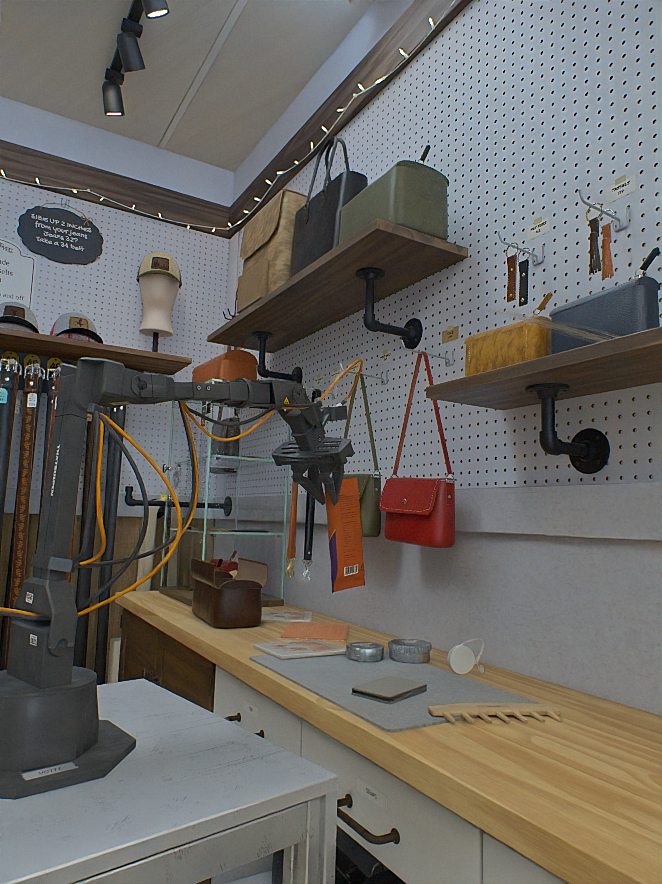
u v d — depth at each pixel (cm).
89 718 68.5
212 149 263.4
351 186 157.7
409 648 119.3
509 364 107.6
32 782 59.7
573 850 54.1
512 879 62.5
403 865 76.8
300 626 154.5
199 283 267.1
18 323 210.4
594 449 105.4
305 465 108.0
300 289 161.4
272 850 60.1
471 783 66.3
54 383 221.6
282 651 123.2
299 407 98.1
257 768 67.0
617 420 103.3
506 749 76.6
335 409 108.4
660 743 80.5
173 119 243.8
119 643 224.8
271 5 188.4
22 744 62.4
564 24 120.9
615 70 109.8
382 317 166.5
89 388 73.4
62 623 66.8
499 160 133.1
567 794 64.4
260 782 63.5
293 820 62.0
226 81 221.9
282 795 61.1
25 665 68.2
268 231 186.7
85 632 219.5
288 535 202.4
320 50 205.8
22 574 208.2
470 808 64.8
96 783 62.0
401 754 75.2
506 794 63.9
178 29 198.6
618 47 109.7
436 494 124.7
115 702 88.5
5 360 210.6
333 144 168.4
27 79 224.0
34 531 226.3
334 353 187.1
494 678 111.6
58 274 238.2
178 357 233.2
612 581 101.4
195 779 63.7
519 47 131.0
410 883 75.4
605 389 103.4
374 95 179.3
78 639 218.1
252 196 252.0
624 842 54.9
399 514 133.6
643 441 99.0
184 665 155.8
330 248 157.2
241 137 254.4
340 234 149.4
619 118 108.2
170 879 53.3
